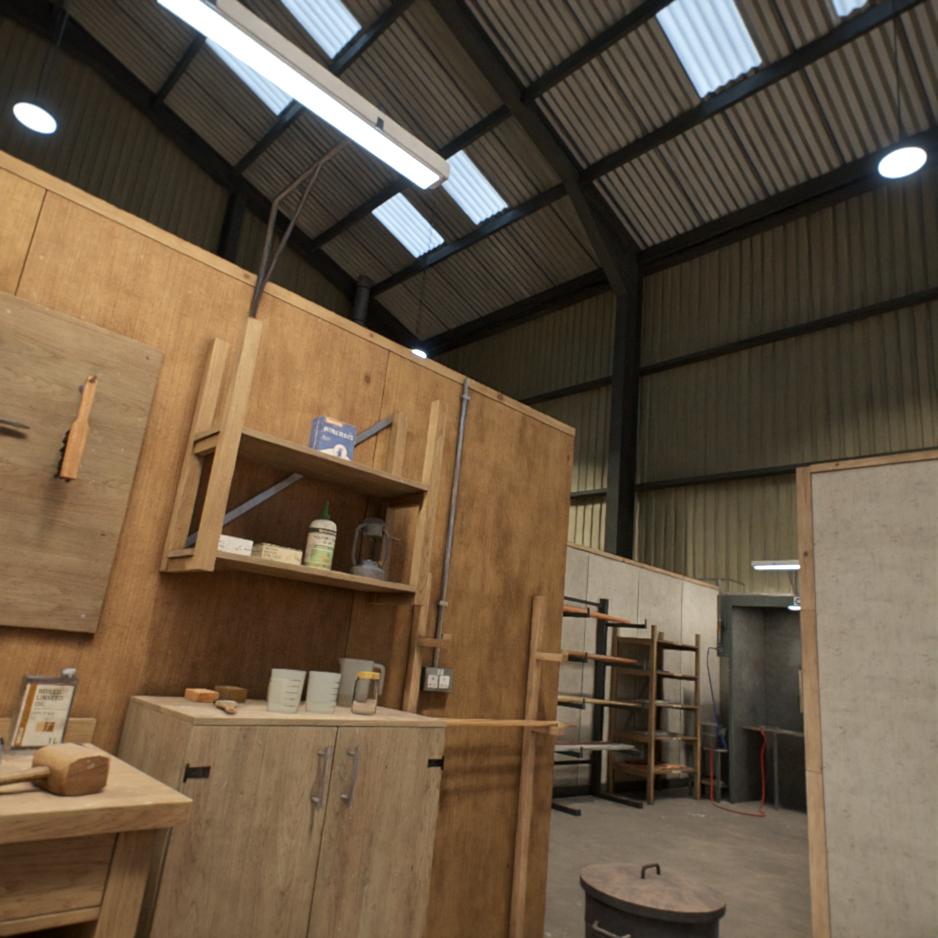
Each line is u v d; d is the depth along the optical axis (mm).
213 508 1851
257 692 2173
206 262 2229
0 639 1732
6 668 1733
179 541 2008
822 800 3440
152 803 1268
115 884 1248
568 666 6807
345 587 2397
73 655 1836
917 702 3264
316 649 2336
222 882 1584
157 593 2001
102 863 1241
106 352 1968
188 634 2048
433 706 2658
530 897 2894
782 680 7989
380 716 2023
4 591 1733
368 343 2654
